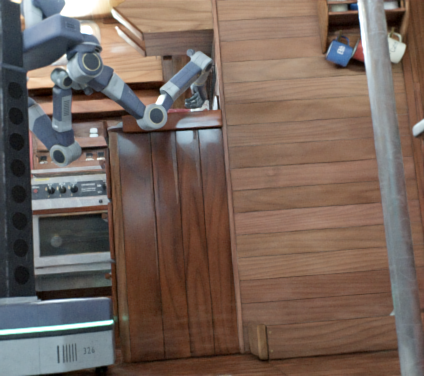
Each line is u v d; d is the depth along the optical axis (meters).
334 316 2.769
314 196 2.840
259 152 2.857
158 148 2.843
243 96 2.891
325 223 2.825
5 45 2.406
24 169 2.369
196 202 2.816
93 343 2.264
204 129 2.864
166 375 2.160
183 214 2.806
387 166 1.090
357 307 2.778
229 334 2.741
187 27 2.930
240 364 2.321
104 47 4.377
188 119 2.842
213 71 3.120
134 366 2.569
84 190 3.862
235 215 2.813
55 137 2.727
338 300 2.779
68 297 4.292
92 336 2.266
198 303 2.754
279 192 2.836
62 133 2.662
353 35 2.941
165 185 2.821
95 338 2.274
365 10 1.132
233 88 2.894
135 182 2.817
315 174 2.854
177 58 3.267
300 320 2.760
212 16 2.943
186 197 2.817
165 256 2.777
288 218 2.821
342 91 2.914
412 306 1.055
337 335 2.403
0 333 2.162
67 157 2.684
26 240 2.331
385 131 1.097
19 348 2.156
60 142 2.683
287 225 2.816
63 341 2.176
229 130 2.866
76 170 4.291
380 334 2.410
